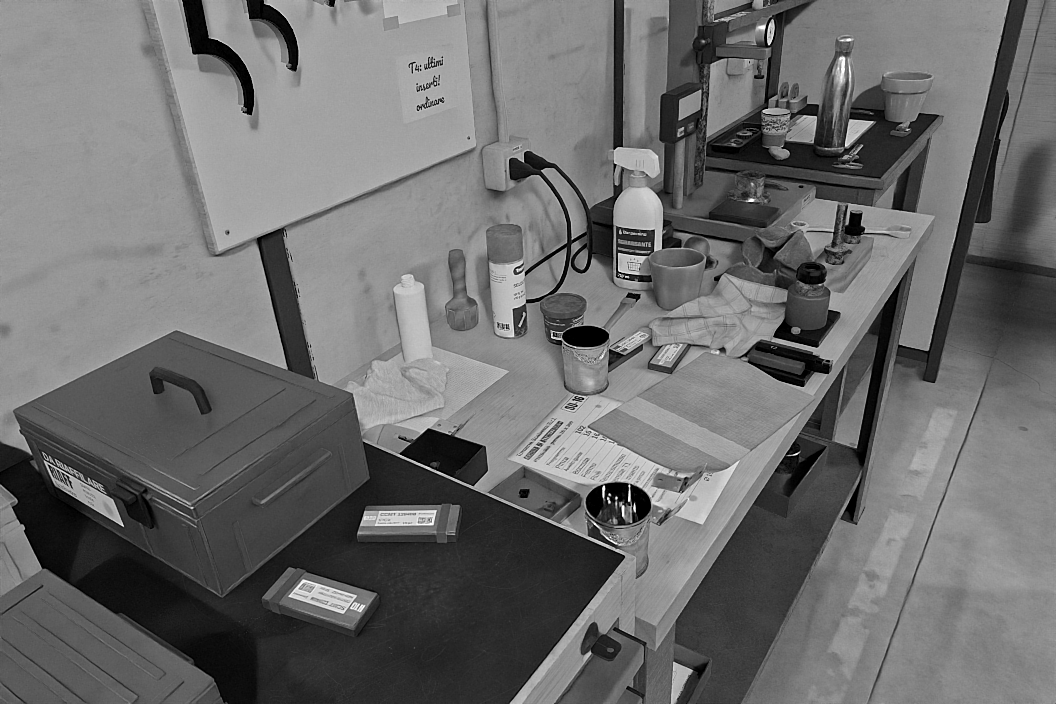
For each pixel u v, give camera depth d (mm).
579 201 1871
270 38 1063
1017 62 3276
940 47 2391
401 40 1256
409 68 1286
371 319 1387
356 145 1234
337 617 687
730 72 2379
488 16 1425
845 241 1638
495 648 666
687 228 1820
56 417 804
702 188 1971
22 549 683
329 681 646
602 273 1679
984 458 2475
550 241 1809
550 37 1614
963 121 2441
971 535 2190
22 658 527
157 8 929
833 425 2341
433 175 1427
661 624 876
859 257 1577
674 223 1834
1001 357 2984
